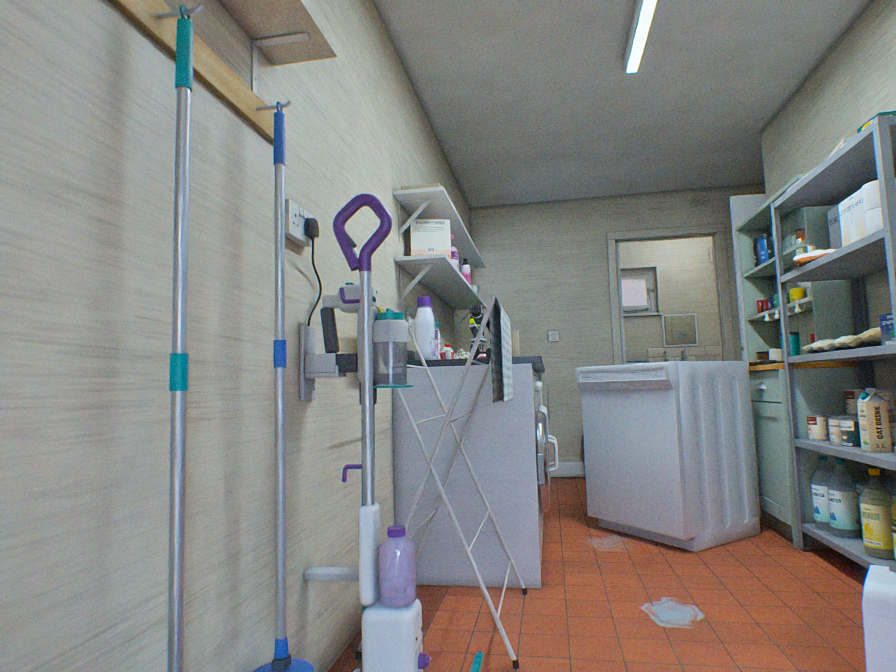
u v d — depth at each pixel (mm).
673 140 3758
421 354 2251
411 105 2929
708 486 2639
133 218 896
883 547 1998
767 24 2548
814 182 2317
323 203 1684
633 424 2780
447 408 2275
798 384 2615
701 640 1677
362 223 2041
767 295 3537
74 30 795
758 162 4180
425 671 1543
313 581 1494
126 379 865
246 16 1214
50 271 740
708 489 2637
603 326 4761
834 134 2758
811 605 1907
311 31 1272
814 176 2250
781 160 3380
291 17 1222
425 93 3071
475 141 3691
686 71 2922
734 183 4615
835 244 2531
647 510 2693
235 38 1227
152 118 950
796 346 2731
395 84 2615
